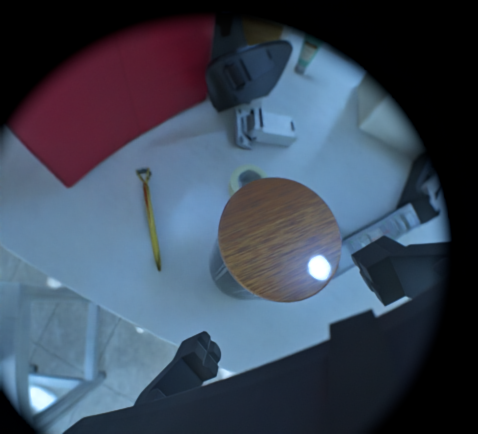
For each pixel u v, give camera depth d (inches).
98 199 11.23
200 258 10.97
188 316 10.35
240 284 5.98
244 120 12.19
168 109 11.61
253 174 11.35
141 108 10.34
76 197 11.17
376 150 13.41
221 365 9.99
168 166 11.91
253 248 6.07
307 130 13.19
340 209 12.15
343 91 14.44
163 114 11.70
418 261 2.09
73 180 10.78
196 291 10.62
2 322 15.88
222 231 6.10
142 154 11.96
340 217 12.04
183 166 11.97
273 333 10.46
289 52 7.81
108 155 11.38
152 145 12.12
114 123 9.92
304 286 5.95
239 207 6.29
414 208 11.24
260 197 6.41
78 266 10.45
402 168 13.34
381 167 13.13
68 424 33.19
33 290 18.47
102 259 10.61
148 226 11.12
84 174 11.09
